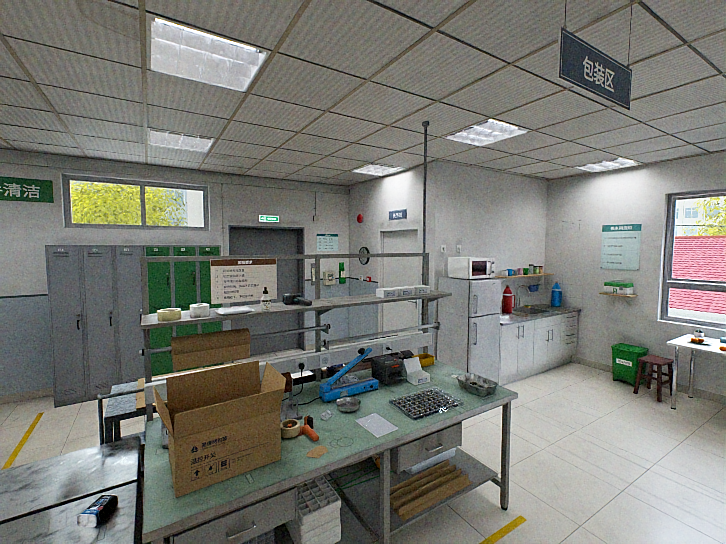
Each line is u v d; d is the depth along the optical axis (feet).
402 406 6.769
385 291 8.222
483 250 15.813
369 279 18.273
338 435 5.829
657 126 9.990
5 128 10.273
